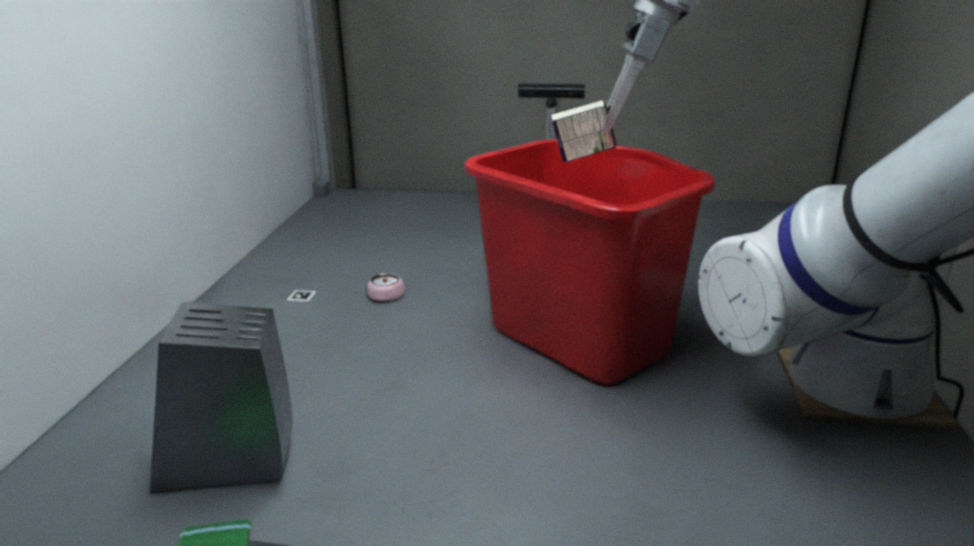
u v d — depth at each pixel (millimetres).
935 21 1709
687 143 2335
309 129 1963
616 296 1036
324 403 1094
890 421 1028
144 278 1253
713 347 1234
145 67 1228
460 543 835
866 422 1035
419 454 982
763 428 1026
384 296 1390
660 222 1022
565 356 1158
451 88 2353
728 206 1895
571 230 1041
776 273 869
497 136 2401
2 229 942
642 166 1224
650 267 1047
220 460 909
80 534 854
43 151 1007
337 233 1746
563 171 1306
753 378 1145
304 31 1862
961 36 1588
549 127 1872
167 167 1306
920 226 719
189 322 882
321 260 1596
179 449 894
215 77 1459
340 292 1447
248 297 1430
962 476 930
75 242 1078
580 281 1062
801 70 2202
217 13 1455
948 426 1020
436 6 2253
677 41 2210
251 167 1633
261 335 878
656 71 2254
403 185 2514
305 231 1760
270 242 1697
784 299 867
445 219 1827
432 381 1147
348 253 1631
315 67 1896
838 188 860
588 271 1043
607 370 1104
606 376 1110
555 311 1133
